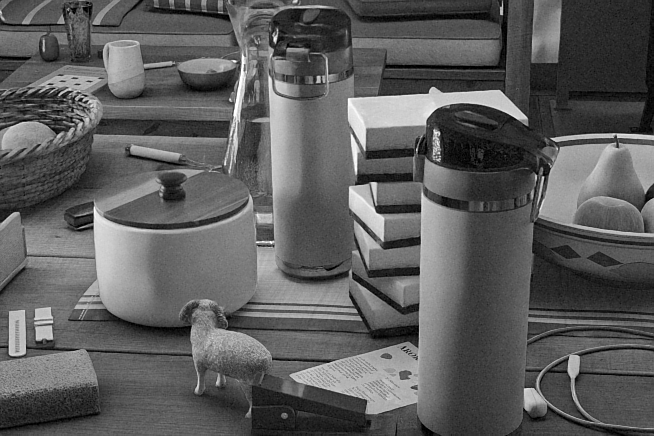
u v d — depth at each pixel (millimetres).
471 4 3774
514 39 3684
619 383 1080
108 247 1163
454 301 923
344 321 1189
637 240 1147
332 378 1090
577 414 1034
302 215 1240
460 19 3806
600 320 1187
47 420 1029
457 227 902
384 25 3767
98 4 3984
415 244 1135
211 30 3802
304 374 1097
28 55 3875
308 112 1201
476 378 942
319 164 1221
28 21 3859
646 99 4129
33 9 3946
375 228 1140
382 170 1118
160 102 2947
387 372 1098
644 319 1188
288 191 1238
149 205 1175
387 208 1129
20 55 3878
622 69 4347
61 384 1026
